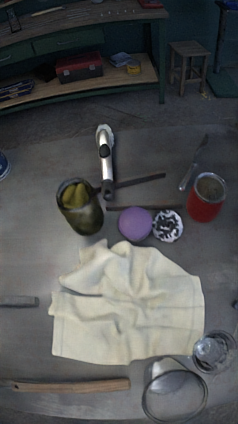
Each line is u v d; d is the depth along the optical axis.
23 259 0.619
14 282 0.592
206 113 1.911
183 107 1.971
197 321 0.490
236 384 0.400
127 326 0.506
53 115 2.129
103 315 0.521
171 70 2.000
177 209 0.627
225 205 0.612
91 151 0.753
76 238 0.628
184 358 0.457
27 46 1.434
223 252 0.557
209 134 0.729
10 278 0.598
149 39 1.972
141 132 0.764
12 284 0.590
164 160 0.703
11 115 2.243
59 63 1.846
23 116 2.198
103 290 0.541
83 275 0.541
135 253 0.587
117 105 2.074
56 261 0.606
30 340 0.517
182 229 0.582
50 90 1.951
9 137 2.085
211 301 0.508
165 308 0.514
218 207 0.520
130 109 2.028
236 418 0.870
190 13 1.703
